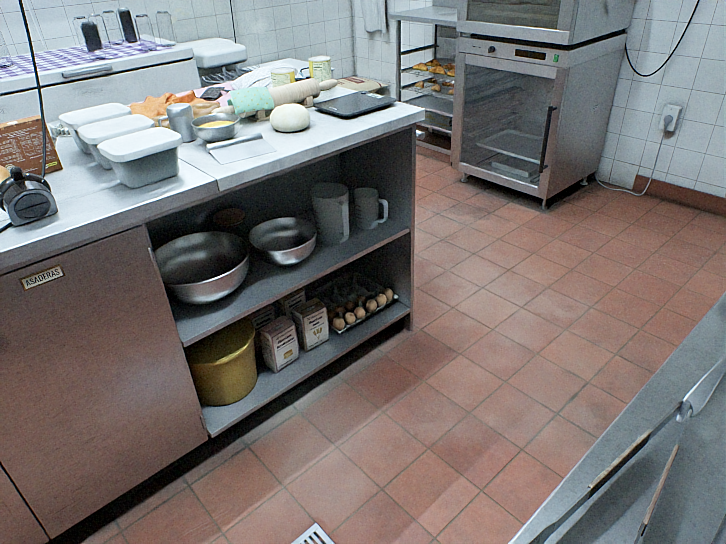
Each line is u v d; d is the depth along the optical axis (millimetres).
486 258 2510
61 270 1076
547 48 2463
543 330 2057
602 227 2713
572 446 1603
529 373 1867
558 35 2373
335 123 1523
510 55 2616
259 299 1509
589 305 2177
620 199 2970
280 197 1854
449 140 3873
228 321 1441
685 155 2783
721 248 2501
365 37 4176
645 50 2727
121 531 1433
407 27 3824
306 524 1428
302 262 1666
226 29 3542
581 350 1955
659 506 505
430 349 1992
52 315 1101
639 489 521
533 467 1547
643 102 2833
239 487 1531
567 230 2703
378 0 3850
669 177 2886
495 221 2813
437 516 1432
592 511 503
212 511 1471
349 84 3988
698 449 556
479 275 2392
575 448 1597
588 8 2360
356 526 1417
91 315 1159
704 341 695
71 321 1133
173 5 3259
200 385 1582
